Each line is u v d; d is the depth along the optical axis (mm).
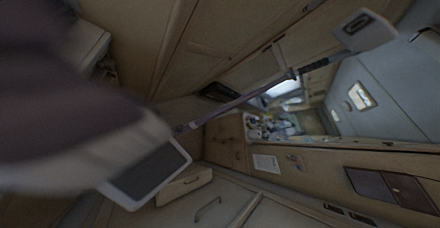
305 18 541
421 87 607
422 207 280
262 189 548
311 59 850
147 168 199
